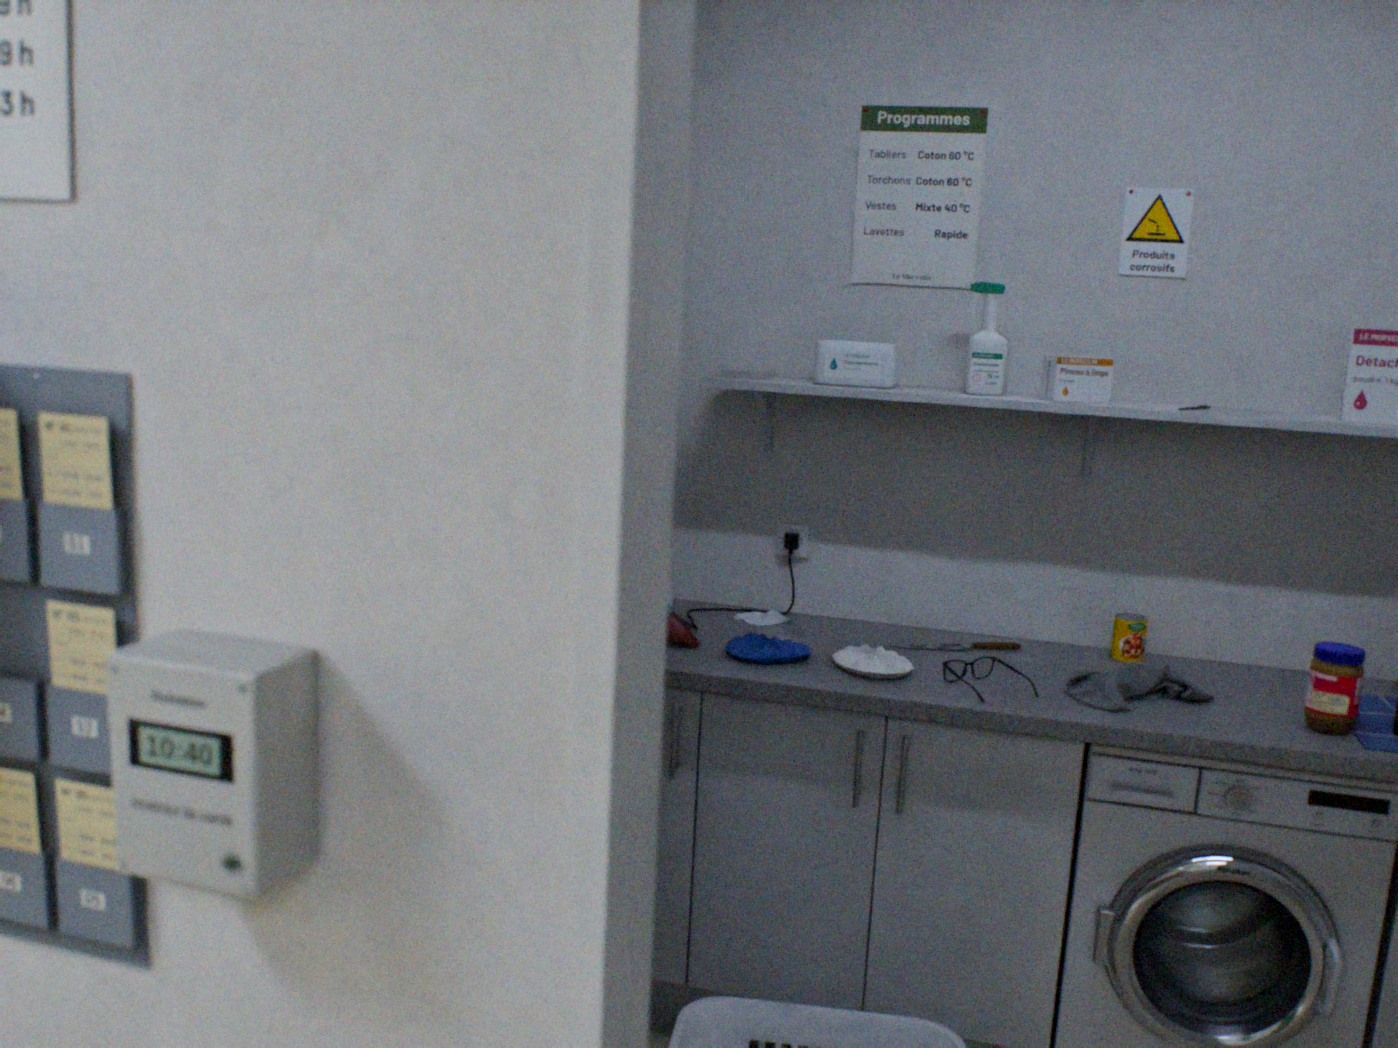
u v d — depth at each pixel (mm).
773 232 3211
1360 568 2965
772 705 2794
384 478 1253
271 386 1271
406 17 1172
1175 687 2742
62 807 1407
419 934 1327
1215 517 3035
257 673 1207
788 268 3215
